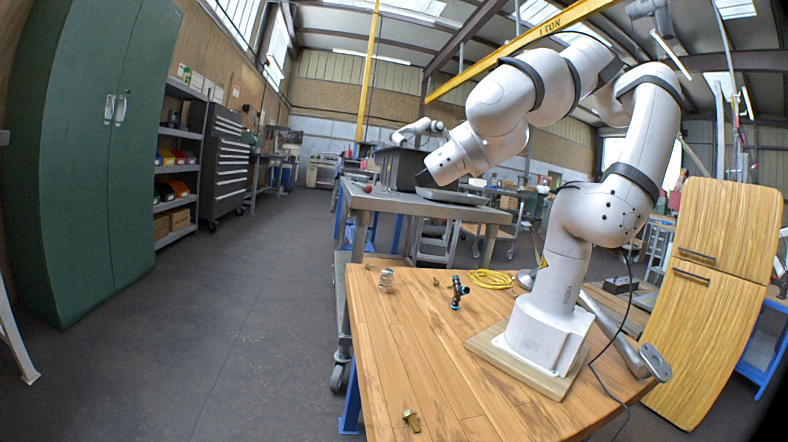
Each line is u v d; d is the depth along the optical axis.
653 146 0.182
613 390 0.215
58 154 0.645
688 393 0.330
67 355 0.532
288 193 6.526
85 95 0.741
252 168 5.349
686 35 2.273
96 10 0.626
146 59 1.116
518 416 0.219
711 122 3.828
